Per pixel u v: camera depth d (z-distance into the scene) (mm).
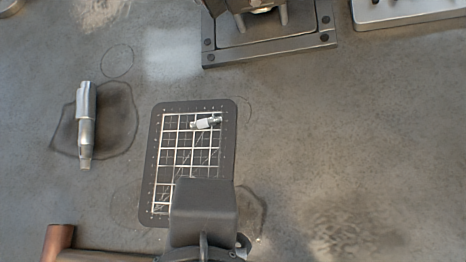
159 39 487
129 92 474
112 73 494
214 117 408
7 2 594
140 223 410
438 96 353
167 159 421
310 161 372
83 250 403
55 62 536
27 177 483
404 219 329
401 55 377
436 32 373
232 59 427
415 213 327
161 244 394
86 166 435
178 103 441
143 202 413
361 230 336
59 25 559
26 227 458
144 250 398
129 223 414
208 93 436
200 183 160
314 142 377
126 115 463
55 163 476
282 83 410
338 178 358
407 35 382
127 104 469
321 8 411
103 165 451
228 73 436
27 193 475
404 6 392
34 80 538
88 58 517
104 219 426
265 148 392
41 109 515
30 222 458
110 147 455
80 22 546
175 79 458
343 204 348
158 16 501
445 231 316
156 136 436
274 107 404
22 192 478
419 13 363
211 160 403
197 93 441
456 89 350
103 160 453
